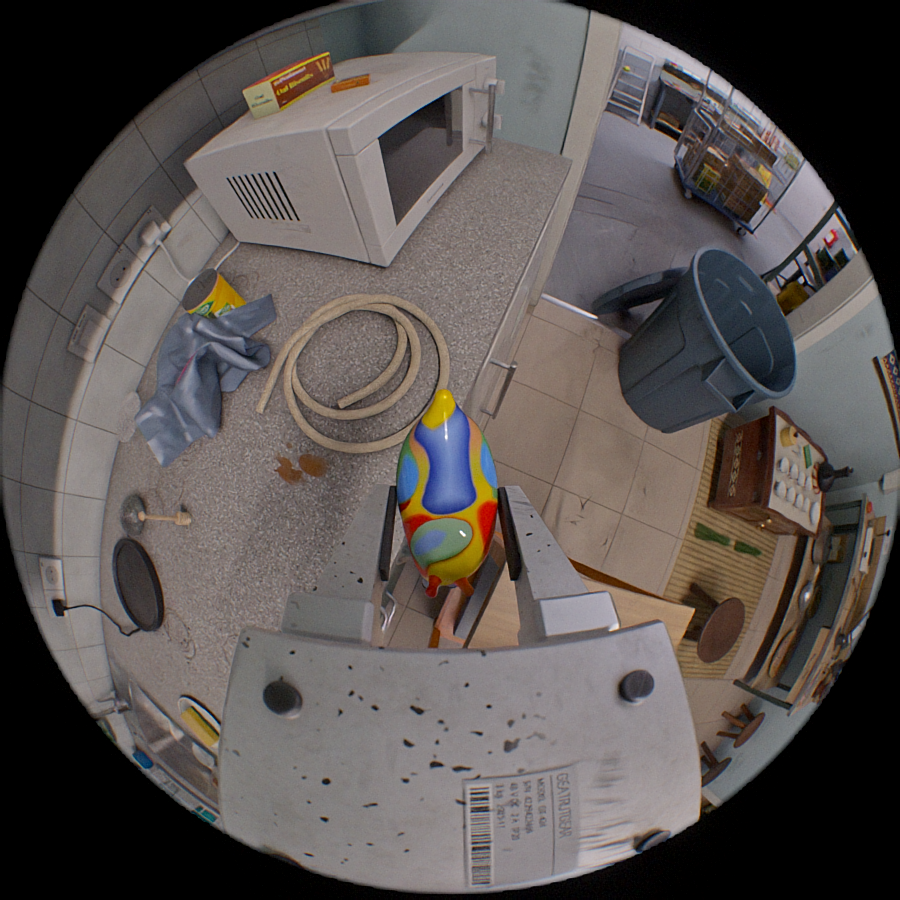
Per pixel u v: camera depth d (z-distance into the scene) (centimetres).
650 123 201.3
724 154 172.1
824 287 43.3
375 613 6.8
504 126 62.3
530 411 136.0
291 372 42.1
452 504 9.5
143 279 35.8
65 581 24.3
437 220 48.8
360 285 46.5
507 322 57.6
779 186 142.1
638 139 185.8
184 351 42.5
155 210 28.6
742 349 97.9
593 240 153.3
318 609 6.3
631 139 184.6
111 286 28.1
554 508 128.8
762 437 93.8
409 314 45.2
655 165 175.3
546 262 113.8
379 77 24.3
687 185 150.9
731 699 100.0
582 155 61.5
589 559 124.5
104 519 40.3
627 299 135.1
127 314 35.7
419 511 9.7
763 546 119.3
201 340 43.6
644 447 132.2
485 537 9.9
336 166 26.7
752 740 59.3
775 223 175.2
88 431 33.6
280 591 38.6
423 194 42.8
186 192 33.3
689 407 100.7
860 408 51.2
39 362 15.7
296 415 41.7
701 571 120.0
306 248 46.1
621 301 136.9
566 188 76.3
